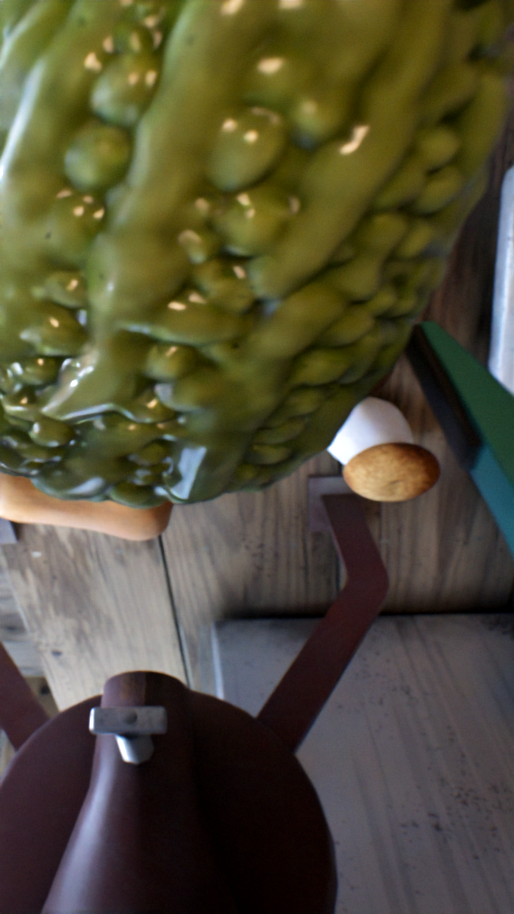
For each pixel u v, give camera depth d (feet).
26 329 0.318
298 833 1.031
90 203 0.281
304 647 1.338
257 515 1.823
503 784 1.515
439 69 0.261
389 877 1.381
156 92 0.254
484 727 1.634
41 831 1.075
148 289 0.285
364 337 0.334
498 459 0.331
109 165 0.268
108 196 0.280
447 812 1.477
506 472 0.325
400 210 0.299
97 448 0.364
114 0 0.254
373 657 1.840
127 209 0.272
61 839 1.061
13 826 1.087
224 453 0.359
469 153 0.295
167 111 0.251
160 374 0.317
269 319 0.304
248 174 0.259
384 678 1.780
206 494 0.397
